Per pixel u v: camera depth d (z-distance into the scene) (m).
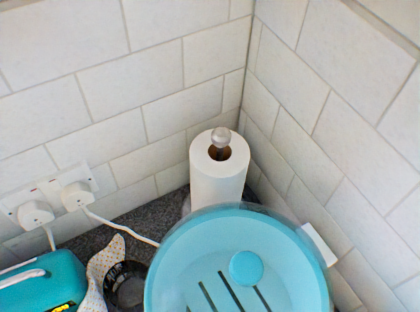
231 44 0.541
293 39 0.460
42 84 0.424
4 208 0.538
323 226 0.588
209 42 0.514
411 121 0.350
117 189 0.679
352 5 0.357
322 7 0.392
